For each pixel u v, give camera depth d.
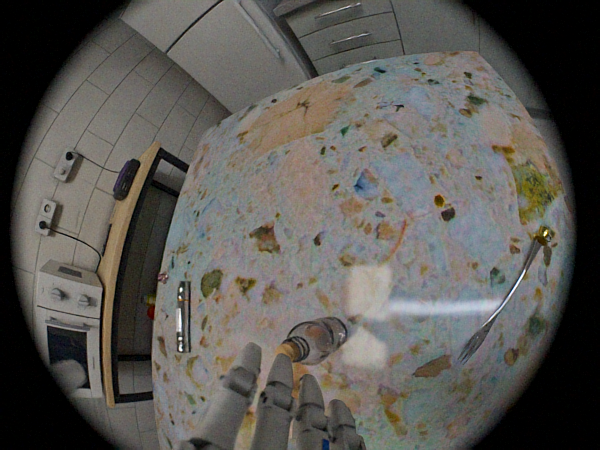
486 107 0.169
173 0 0.367
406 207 0.204
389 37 0.548
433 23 0.398
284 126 0.357
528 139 0.126
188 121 1.143
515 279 0.116
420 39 0.500
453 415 0.100
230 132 0.462
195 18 0.486
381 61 0.294
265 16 0.518
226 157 0.425
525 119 0.129
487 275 0.137
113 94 0.657
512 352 0.093
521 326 0.097
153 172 0.626
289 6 0.470
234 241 0.322
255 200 0.327
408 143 0.223
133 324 0.806
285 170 0.315
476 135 0.174
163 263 0.435
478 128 0.173
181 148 1.125
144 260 0.920
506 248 0.131
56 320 0.278
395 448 0.112
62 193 0.511
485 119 0.168
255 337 0.246
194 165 0.508
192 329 0.313
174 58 0.683
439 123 0.206
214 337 0.282
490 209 0.150
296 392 0.193
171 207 1.083
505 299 0.116
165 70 0.907
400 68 0.266
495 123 0.159
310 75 0.870
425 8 0.348
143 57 0.740
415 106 0.231
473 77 0.185
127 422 0.550
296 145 0.322
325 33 0.604
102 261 0.609
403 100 0.245
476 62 0.184
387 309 0.182
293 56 0.715
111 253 0.516
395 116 0.244
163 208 1.035
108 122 0.676
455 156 0.186
